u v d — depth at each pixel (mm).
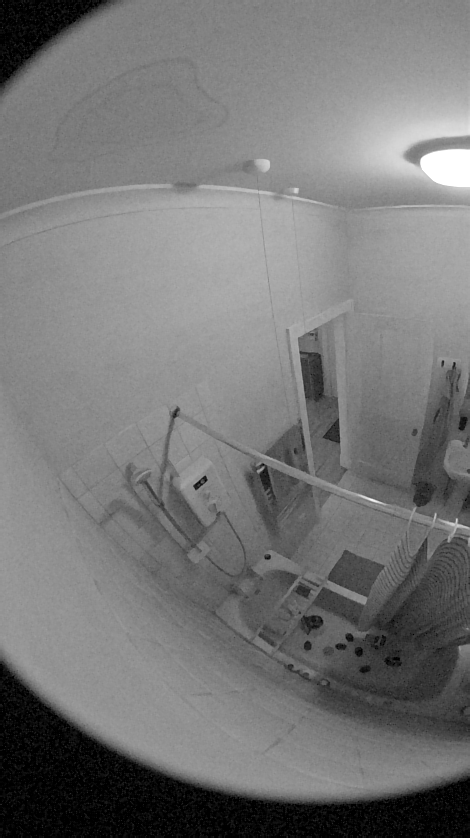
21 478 249
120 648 145
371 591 729
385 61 192
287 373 1609
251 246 1151
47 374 492
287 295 1471
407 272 1861
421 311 1941
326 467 3186
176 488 917
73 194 384
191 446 1041
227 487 1271
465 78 189
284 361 1561
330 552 2124
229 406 1228
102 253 581
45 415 491
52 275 450
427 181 925
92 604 193
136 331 761
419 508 2456
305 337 4318
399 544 532
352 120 422
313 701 389
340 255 1936
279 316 1445
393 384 2233
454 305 1776
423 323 1846
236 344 1204
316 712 288
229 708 154
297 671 839
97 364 649
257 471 1374
